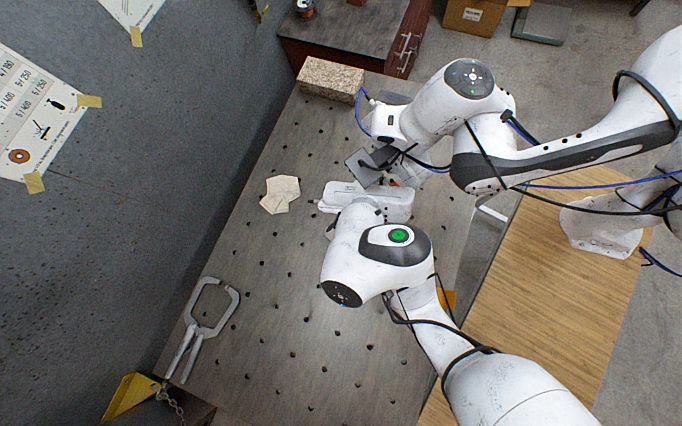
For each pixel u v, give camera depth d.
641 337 1.462
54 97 0.524
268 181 0.904
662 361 1.424
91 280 0.710
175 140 0.816
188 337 0.776
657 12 2.044
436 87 0.374
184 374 0.750
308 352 0.757
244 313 0.801
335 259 0.400
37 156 0.529
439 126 0.410
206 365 0.769
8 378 0.603
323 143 0.942
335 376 0.734
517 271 0.824
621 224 0.682
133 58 0.634
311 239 0.848
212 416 1.503
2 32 0.439
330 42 1.067
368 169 0.482
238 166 1.154
